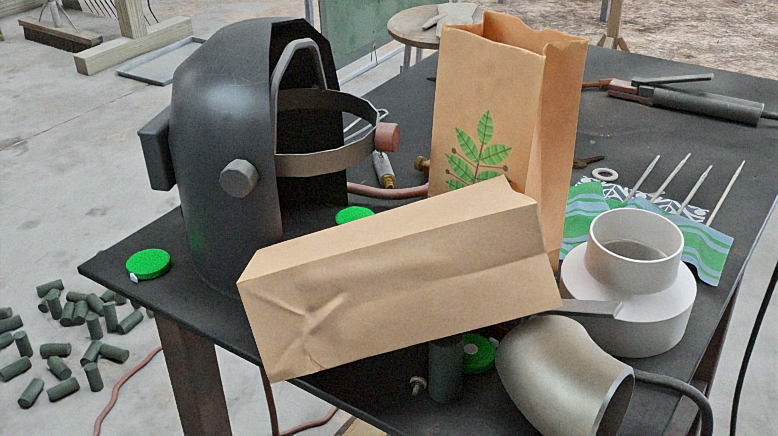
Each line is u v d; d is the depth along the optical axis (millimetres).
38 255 2353
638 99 1247
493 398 715
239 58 742
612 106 1241
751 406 1768
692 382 1562
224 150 749
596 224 775
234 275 830
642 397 711
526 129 733
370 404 713
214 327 810
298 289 652
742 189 1016
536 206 647
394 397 719
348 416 1774
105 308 2021
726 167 1066
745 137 1139
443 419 695
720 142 1128
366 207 1002
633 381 652
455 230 647
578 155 1106
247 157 744
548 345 648
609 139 1145
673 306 734
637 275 722
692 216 962
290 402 1816
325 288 649
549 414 623
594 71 1365
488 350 751
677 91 1209
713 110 1185
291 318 657
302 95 901
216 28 4081
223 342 792
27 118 3190
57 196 2649
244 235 792
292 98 903
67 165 2836
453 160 820
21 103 3321
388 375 744
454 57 774
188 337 970
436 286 653
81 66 3559
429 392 719
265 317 656
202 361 1007
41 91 3426
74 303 2112
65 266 2301
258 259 727
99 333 2011
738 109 1165
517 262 660
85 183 2720
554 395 621
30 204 2608
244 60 739
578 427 605
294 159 762
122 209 2566
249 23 794
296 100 905
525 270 660
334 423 1758
